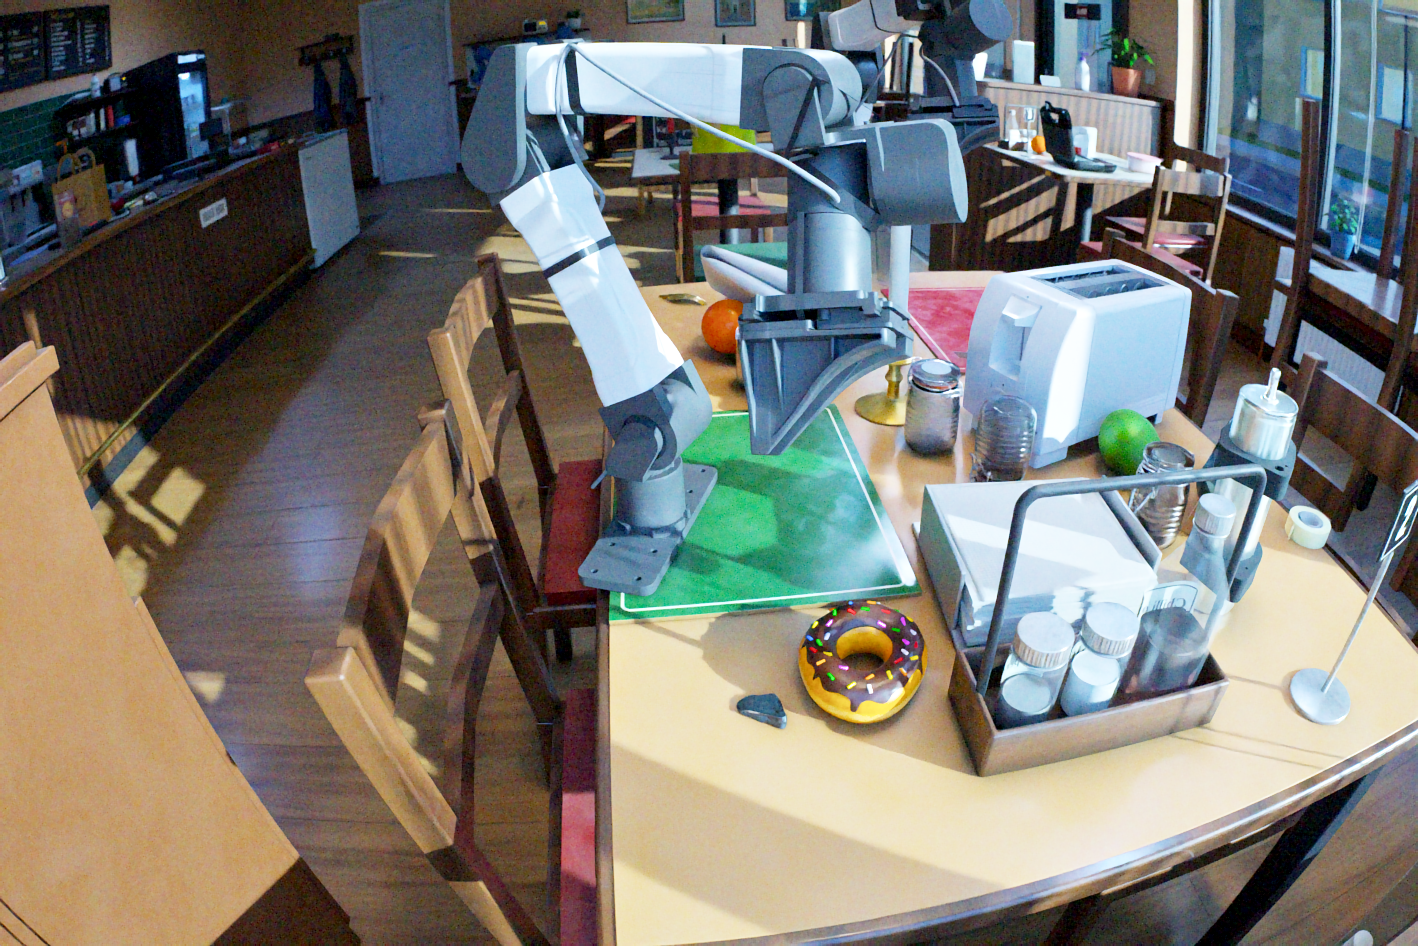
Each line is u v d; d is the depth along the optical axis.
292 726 1.426
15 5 2.799
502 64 0.530
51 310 1.889
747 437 0.894
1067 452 0.854
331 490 2.257
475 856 0.542
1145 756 0.481
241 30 6.598
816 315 0.534
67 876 0.416
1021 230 3.597
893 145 0.478
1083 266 0.875
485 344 3.248
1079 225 3.035
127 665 0.613
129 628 0.630
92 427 2.165
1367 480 1.891
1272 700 0.503
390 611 0.544
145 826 0.569
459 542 2.014
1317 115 1.200
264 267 3.753
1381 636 0.537
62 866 0.414
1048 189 3.504
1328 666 0.521
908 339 0.524
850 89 0.491
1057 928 0.758
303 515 2.136
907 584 0.662
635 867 0.438
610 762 0.514
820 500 0.779
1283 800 0.421
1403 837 0.964
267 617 1.729
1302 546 0.669
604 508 0.790
